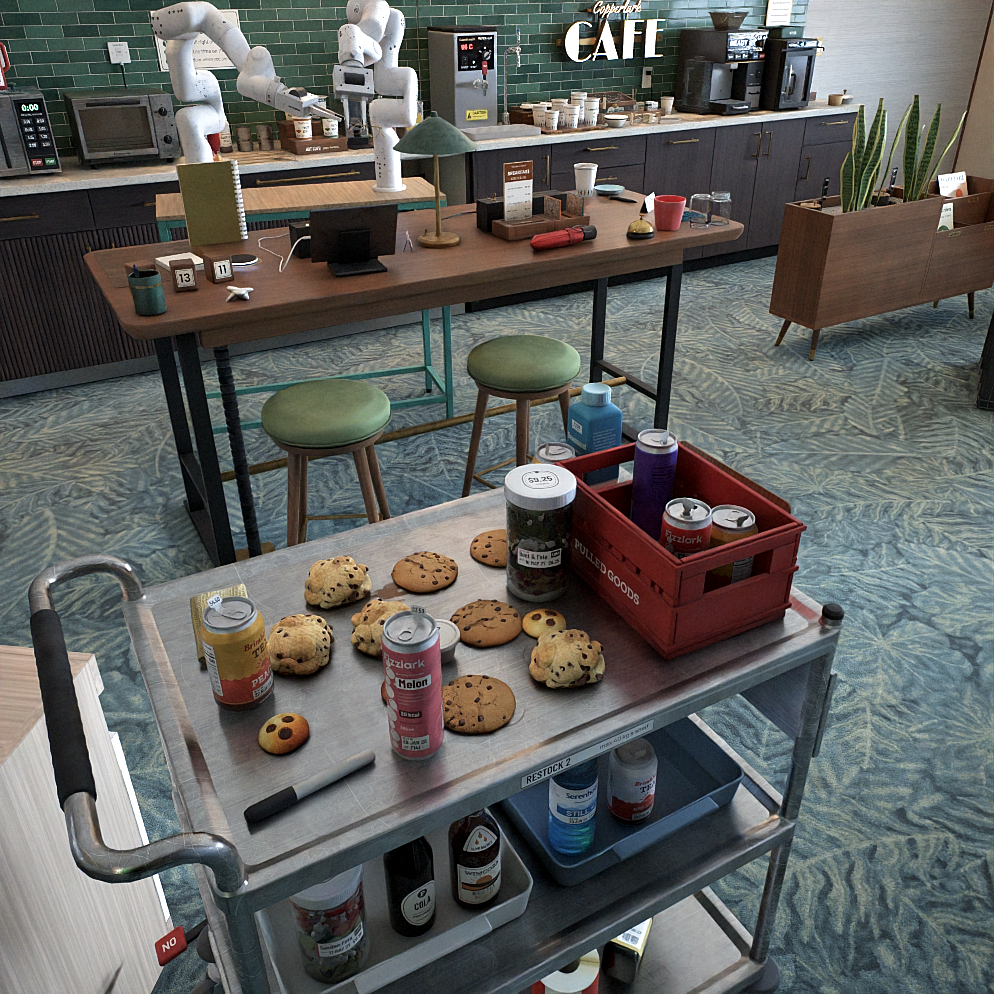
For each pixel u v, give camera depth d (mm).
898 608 2643
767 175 5557
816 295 4165
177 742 941
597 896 1177
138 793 2062
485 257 2684
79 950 1416
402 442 3616
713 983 1406
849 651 2476
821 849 1917
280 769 920
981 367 4125
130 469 3431
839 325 4787
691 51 5396
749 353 4443
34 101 3621
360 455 2359
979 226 4503
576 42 5109
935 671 2404
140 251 2761
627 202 3326
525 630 1104
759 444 3576
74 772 802
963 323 4795
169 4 4130
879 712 2271
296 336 4575
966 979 1671
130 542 2984
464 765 922
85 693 1379
